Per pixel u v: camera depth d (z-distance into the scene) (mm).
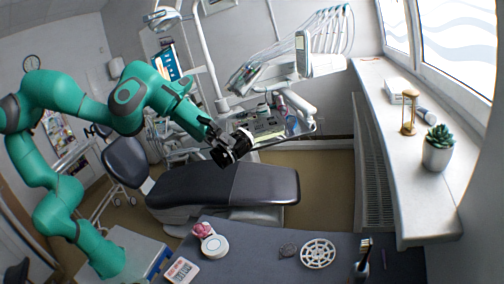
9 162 1296
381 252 380
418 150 398
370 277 334
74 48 2199
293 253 462
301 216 1462
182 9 2044
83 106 434
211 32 2090
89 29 2385
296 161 2122
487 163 147
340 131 2119
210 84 2451
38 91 299
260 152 2473
